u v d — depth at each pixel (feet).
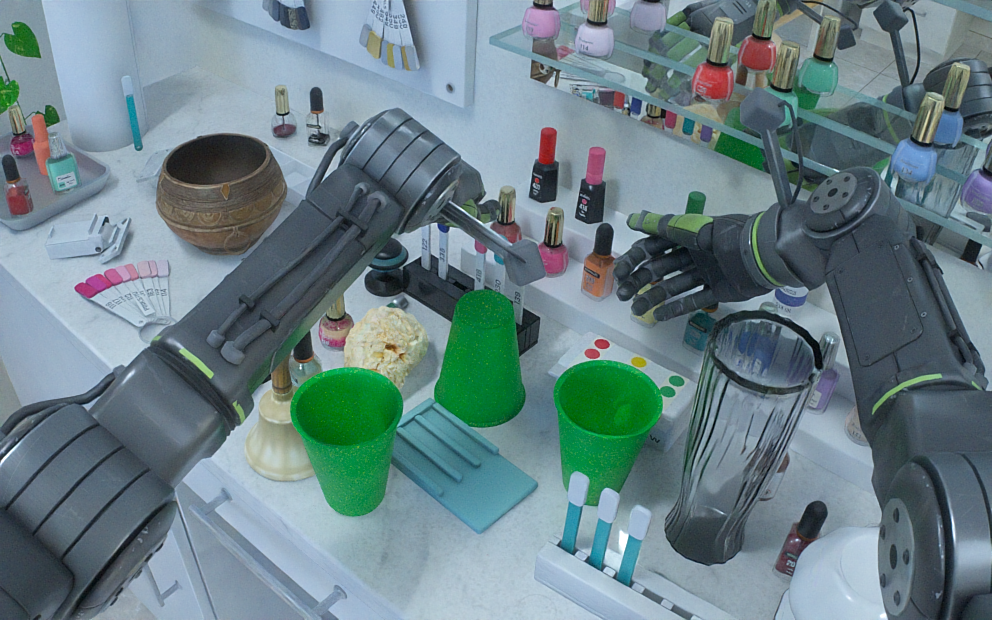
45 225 3.299
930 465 1.144
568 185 3.216
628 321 2.825
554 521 2.322
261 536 2.702
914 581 1.094
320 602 2.430
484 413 2.557
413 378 2.726
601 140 3.016
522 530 2.295
